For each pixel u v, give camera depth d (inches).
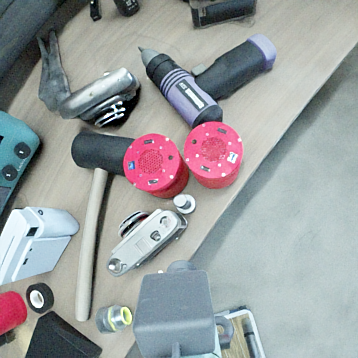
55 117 12.36
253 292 51.47
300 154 45.98
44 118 12.29
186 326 3.10
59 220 11.99
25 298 14.82
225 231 48.65
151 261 14.71
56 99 11.78
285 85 12.76
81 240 14.22
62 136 12.71
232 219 48.22
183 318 3.15
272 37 11.94
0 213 12.64
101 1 10.37
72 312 15.18
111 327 13.65
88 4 10.31
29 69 11.20
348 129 45.02
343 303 52.97
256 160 13.73
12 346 15.61
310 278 51.38
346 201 48.27
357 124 44.78
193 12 10.05
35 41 10.61
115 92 10.01
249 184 46.93
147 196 13.89
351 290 52.42
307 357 55.43
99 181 12.18
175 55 12.03
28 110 12.01
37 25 9.95
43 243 11.37
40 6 8.65
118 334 15.62
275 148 45.59
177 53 12.00
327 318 53.54
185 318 3.15
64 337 13.90
